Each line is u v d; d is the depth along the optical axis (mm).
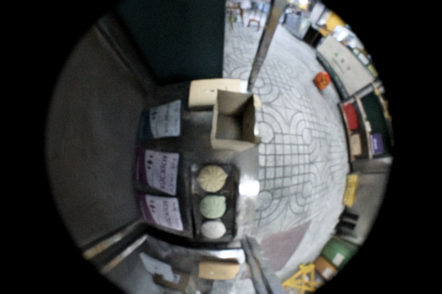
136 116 422
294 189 520
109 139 246
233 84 387
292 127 593
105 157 220
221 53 365
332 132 593
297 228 444
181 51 332
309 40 865
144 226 366
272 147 570
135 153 365
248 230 309
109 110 224
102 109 182
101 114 183
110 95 206
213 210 281
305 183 523
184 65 434
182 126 383
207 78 559
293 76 695
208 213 282
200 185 345
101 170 189
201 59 404
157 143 373
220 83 388
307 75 726
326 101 665
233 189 338
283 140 577
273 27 107
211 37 266
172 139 375
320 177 522
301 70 735
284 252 390
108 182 217
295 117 607
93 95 115
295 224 461
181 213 325
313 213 463
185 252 279
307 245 367
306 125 598
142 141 375
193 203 331
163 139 375
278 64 720
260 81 657
